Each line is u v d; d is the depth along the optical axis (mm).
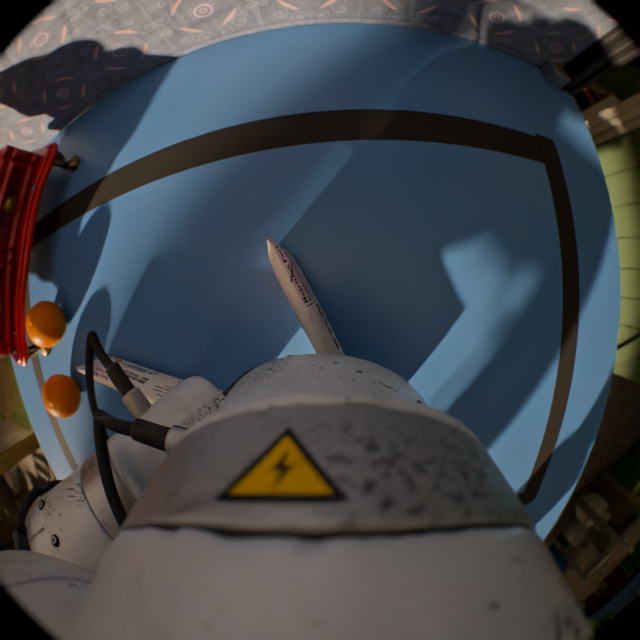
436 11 104
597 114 311
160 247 178
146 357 191
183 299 184
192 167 168
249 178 170
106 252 179
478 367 187
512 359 185
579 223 164
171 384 170
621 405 1080
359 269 178
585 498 1130
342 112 160
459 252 174
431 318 182
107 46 79
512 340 183
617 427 1113
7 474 1615
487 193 167
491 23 95
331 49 148
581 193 159
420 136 162
